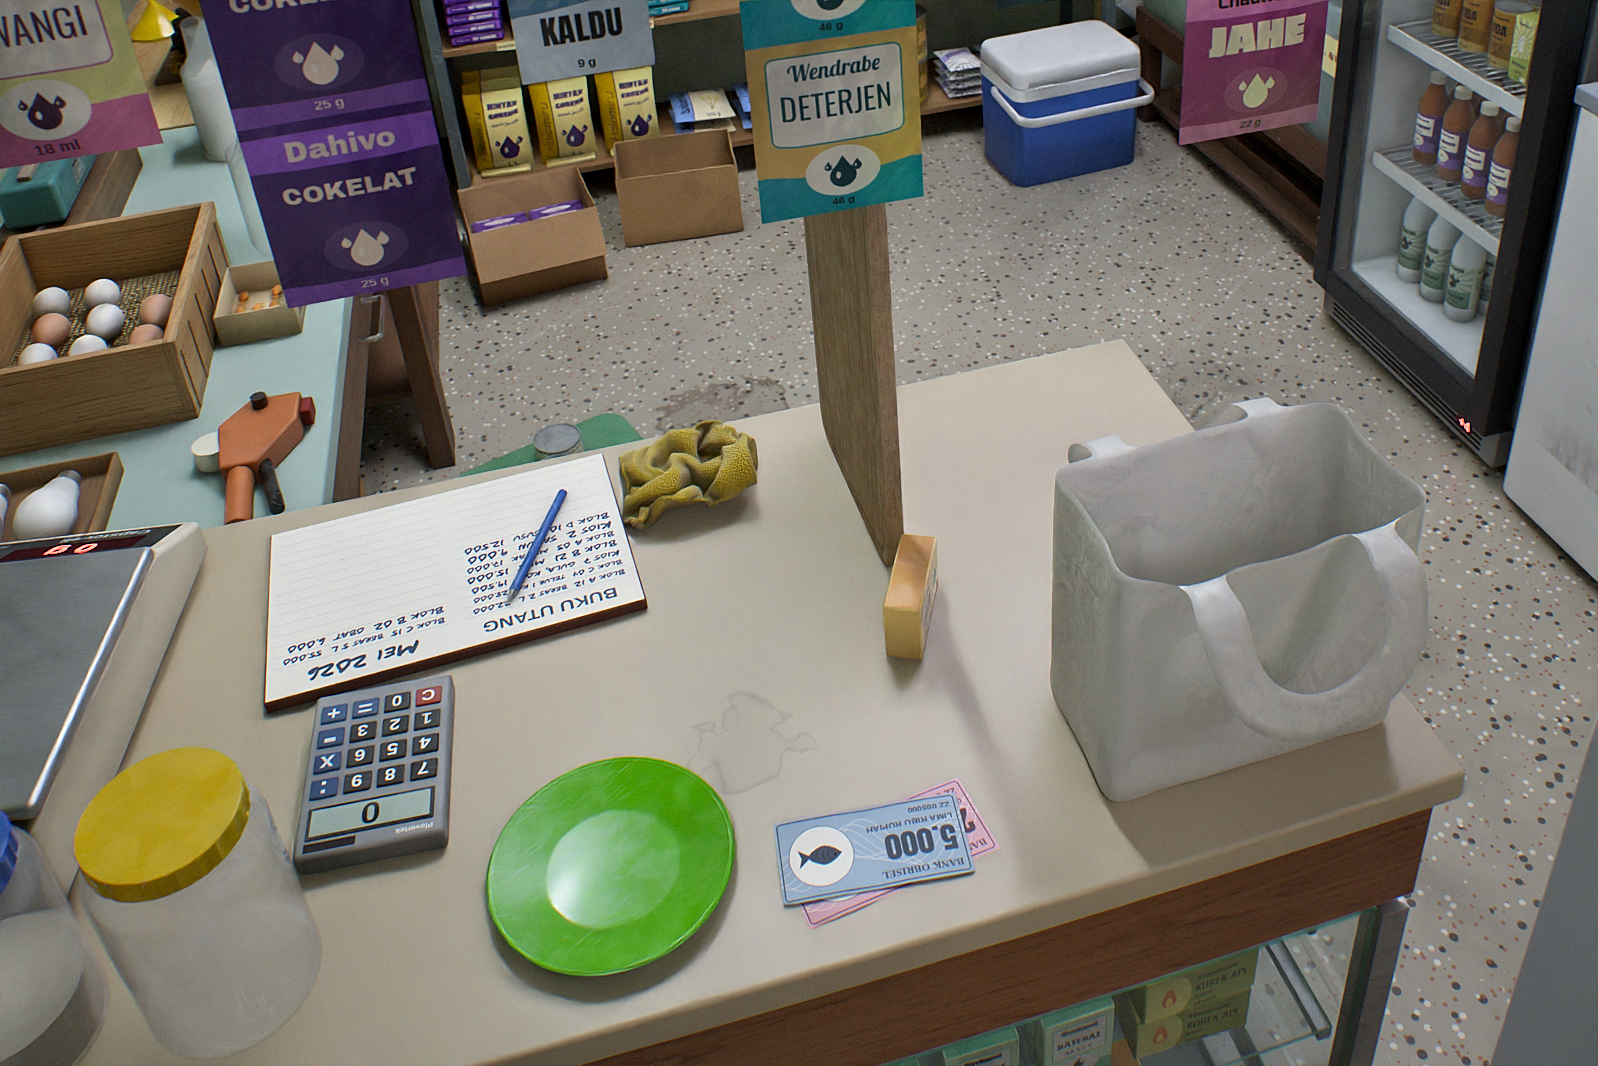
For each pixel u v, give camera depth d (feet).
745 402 9.471
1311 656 3.110
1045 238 11.196
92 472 4.936
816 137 2.229
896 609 3.504
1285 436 3.293
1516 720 6.731
